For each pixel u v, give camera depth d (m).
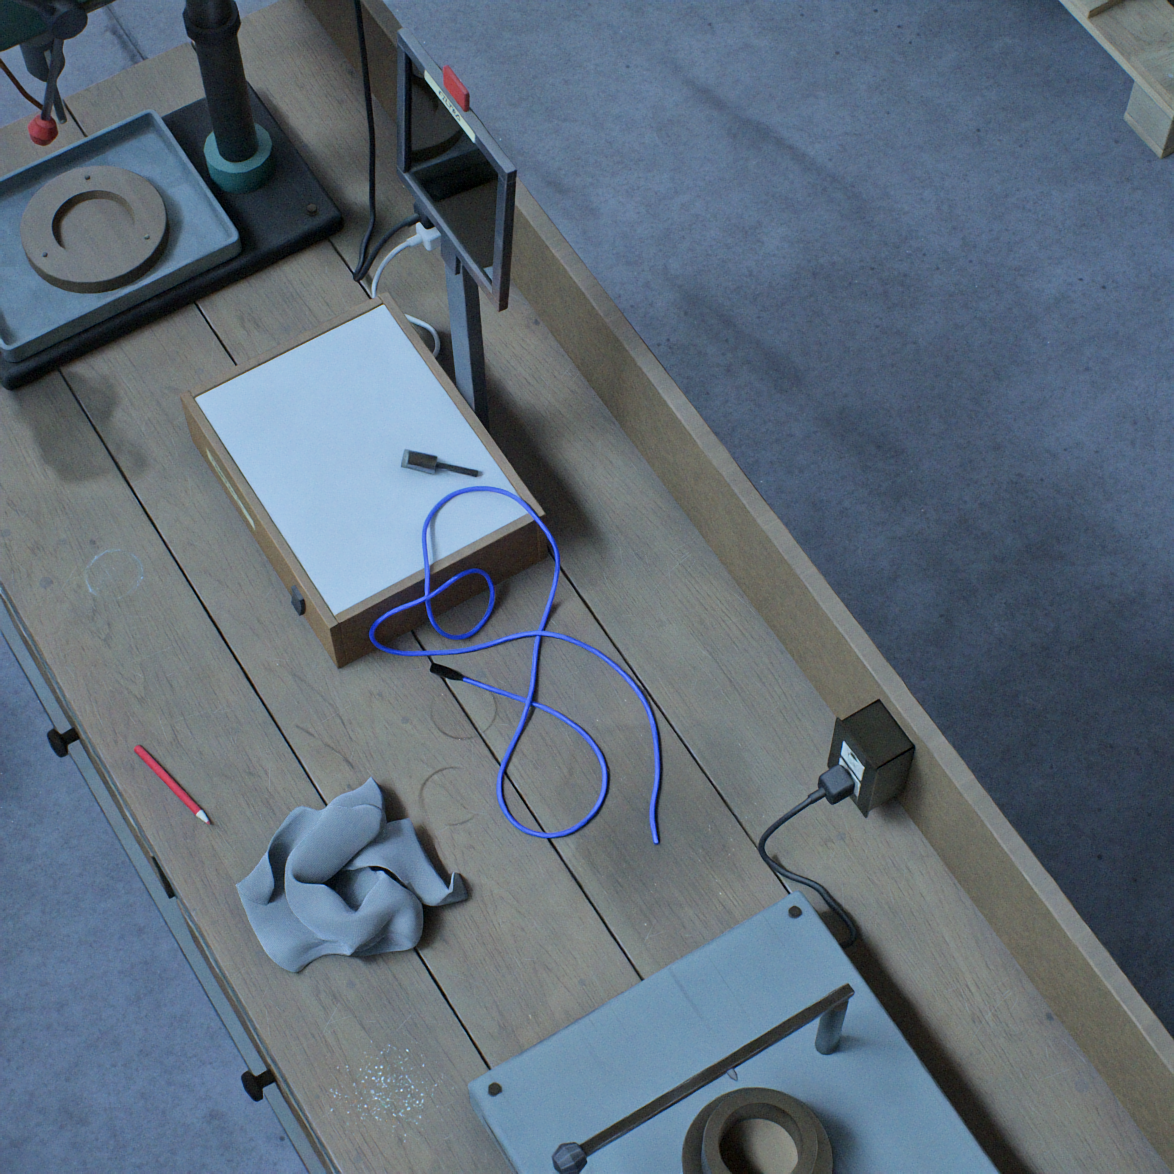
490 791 2.523
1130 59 3.929
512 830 2.502
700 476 2.571
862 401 3.772
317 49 3.008
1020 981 2.418
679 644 2.604
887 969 2.426
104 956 3.346
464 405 2.640
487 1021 2.404
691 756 2.541
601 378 2.710
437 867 2.483
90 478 2.711
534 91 4.076
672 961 2.432
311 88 2.978
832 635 2.444
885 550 3.644
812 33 4.133
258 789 2.527
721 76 4.089
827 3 4.165
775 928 2.379
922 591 3.610
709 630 2.612
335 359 2.674
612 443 2.726
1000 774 3.466
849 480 3.703
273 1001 2.416
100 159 2.885
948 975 2.422
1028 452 3.725
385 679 2.587
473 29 4.143
